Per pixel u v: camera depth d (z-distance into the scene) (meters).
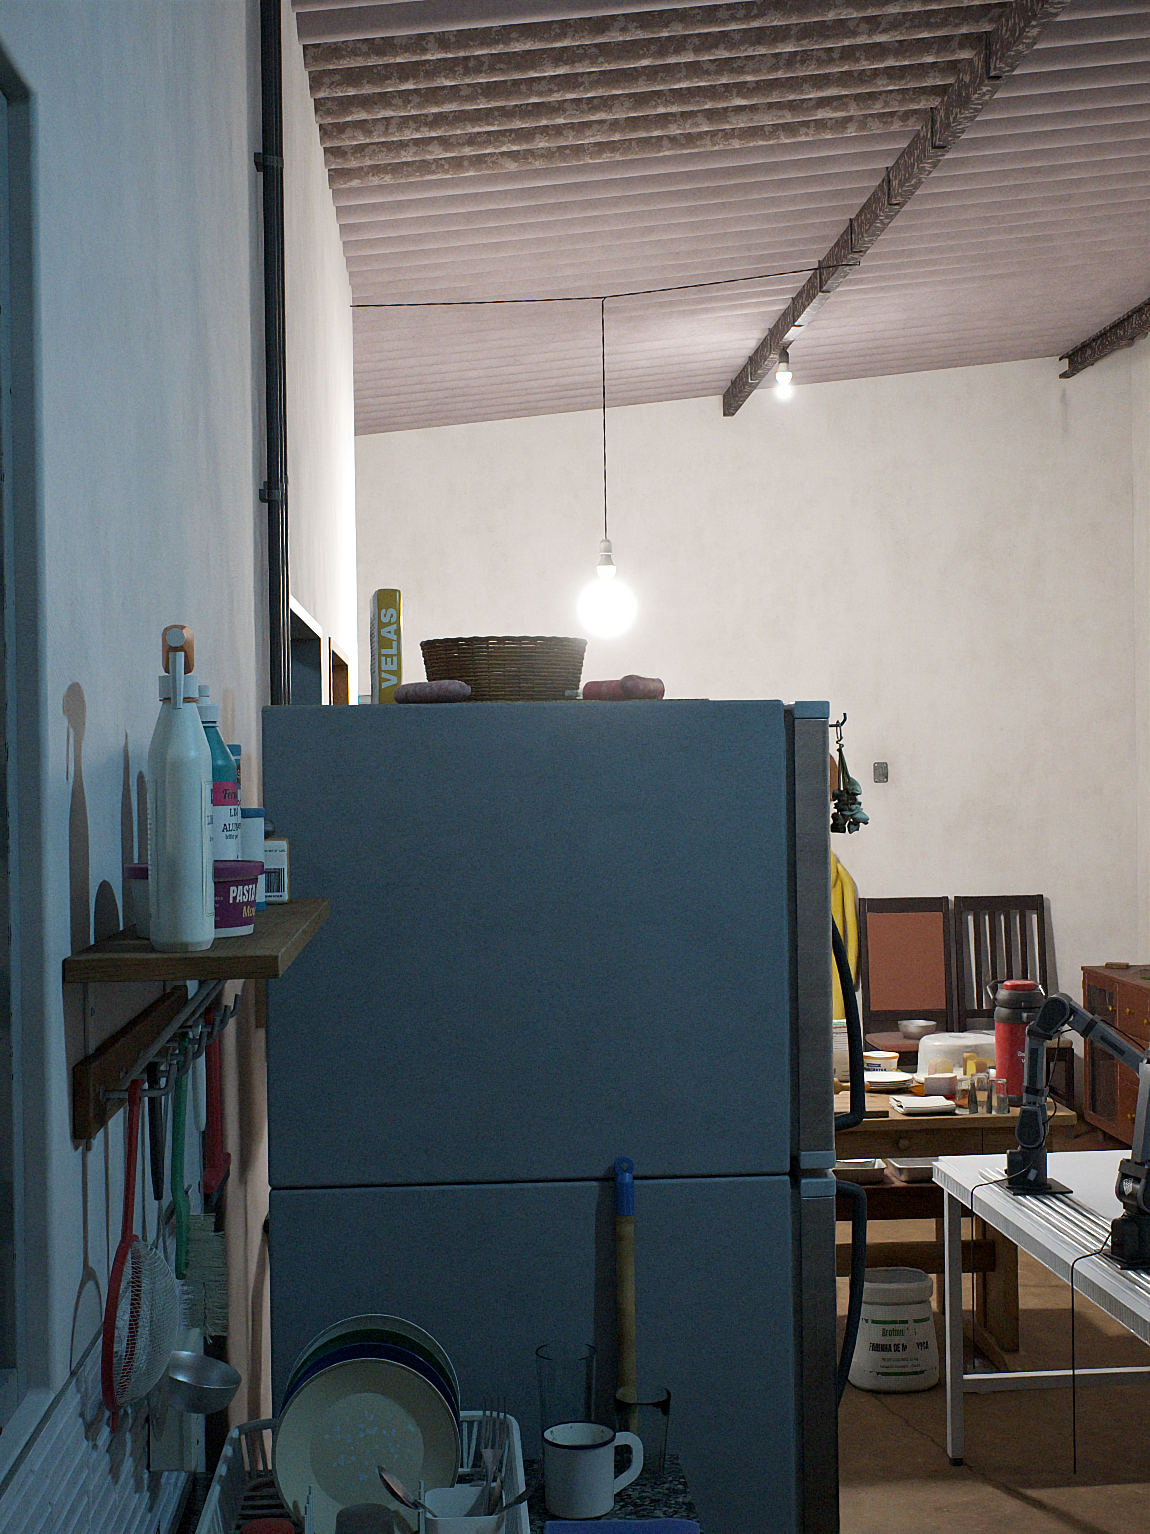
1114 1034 4.267
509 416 9.152
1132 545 9.404
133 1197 1.589
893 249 6.794
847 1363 2.401
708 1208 2.309
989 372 9.352
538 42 4.386
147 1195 1.919
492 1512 1.805
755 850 2.311
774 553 9.285
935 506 9.337
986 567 9.355
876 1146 5.351
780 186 5.833
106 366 1.753
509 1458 2.093
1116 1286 3.651
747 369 8.483
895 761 9.330
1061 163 6.051
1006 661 9.364
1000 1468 4.793
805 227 6.367
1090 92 5.340
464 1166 2.289
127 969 1.516
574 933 2.297
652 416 9.243
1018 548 9.366
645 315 7.395
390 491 9.160
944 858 9.348
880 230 6.039
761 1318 2.314
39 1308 1.473
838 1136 5.344
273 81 3.181
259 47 3.283
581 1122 2.298
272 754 2.272
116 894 1.766
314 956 2.276
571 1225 2.298
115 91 1.822
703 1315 2.309
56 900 1.498
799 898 2.315
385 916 2.282
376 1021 2.281
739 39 4.568
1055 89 5.198
